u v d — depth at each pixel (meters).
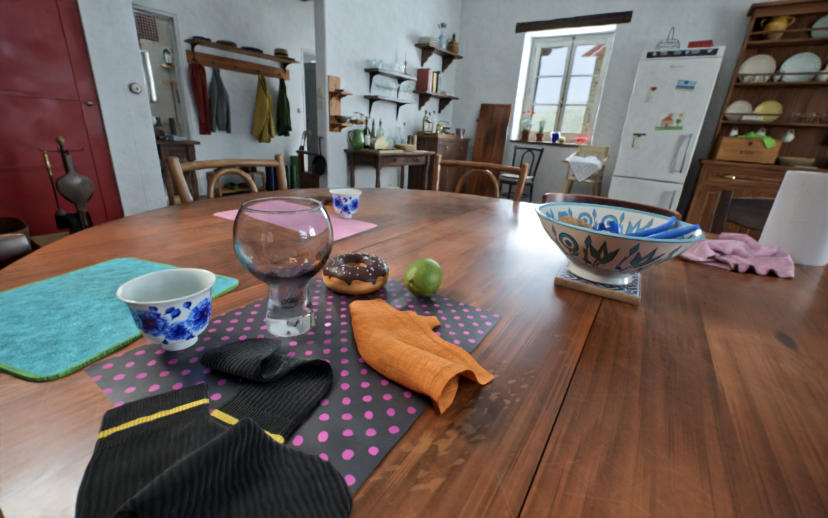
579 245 0.544
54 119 2.325
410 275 0.510
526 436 0.302
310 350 0.394
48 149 2.335
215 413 0.296
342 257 0.562
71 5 2.263
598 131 4.158
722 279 0.697
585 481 0.265
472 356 0.405
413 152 3.827
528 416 0.323
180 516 0.214
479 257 0.728
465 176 1.534
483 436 0.299
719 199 1.107
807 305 0.603
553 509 0.244
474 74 4.839
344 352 0.394
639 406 0.345
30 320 0.409
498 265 0.691
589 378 0.381
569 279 0.605
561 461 0.280
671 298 0.594
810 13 3.038
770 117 3.309
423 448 0.284
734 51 3.362
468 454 0.281
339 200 0.913
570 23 4.058
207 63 4.321
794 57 3.138
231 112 4.703
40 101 2.256
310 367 0.355
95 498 0.227
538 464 0.283
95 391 0.319
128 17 2.477
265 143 5.193
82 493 0.229
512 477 0.265
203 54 4.263
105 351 0.365
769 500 0.260
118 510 0.204
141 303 0.328
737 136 3.178
